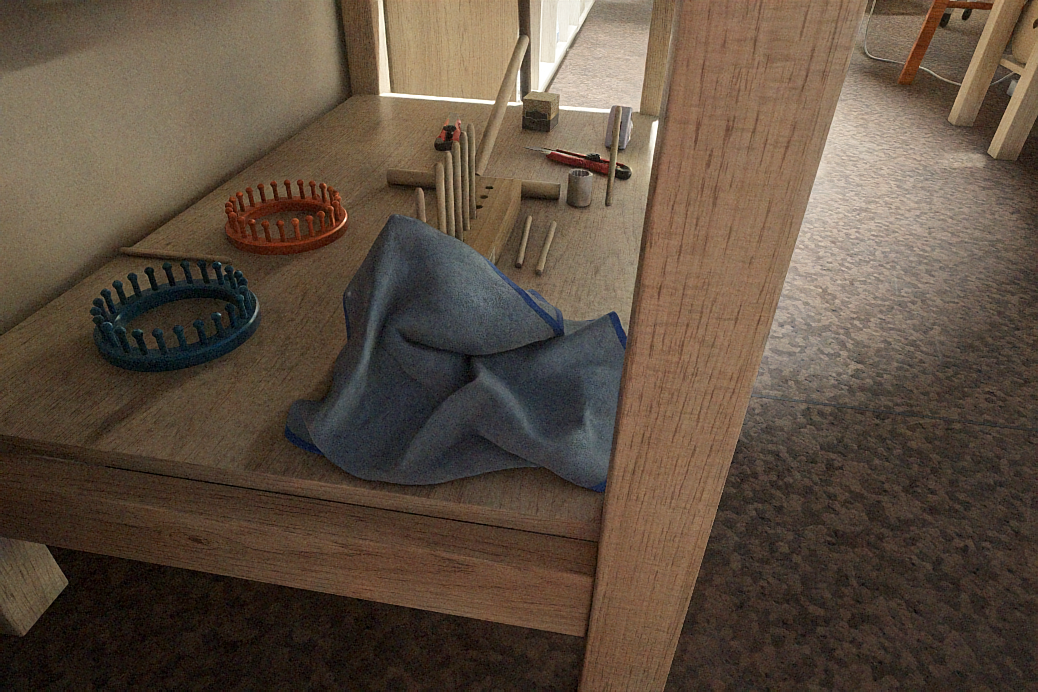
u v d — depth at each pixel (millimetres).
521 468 479
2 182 605
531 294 603
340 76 1267
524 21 1125
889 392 931
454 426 480
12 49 599
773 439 845
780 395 919
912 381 954
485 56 1451
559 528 448
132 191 766
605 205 875
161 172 810
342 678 578
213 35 877
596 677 475
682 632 623
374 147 1038
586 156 977
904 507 757
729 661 601
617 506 368
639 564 394
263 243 730
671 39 265
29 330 604
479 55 1452
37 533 509
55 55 644
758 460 813
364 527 454
